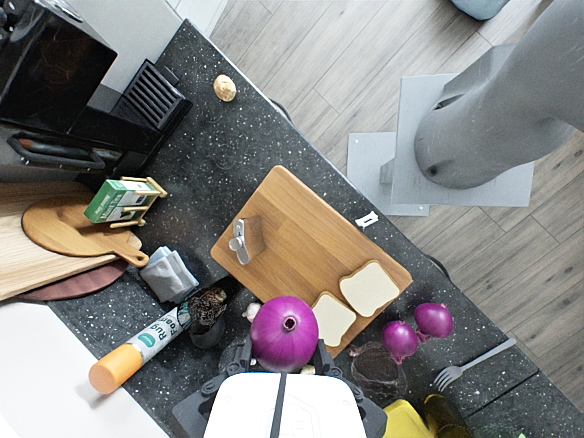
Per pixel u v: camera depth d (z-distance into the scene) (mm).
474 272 1341
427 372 539
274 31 1362
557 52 218
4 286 375
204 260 600
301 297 530
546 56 229
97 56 342
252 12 1370
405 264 518
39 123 350
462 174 497
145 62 525
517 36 1174
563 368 1324
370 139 1334
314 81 1359
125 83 548
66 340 426
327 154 1396
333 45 1319
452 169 500
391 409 521
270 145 536
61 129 380
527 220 1266
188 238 600
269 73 1395
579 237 1235
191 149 569
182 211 593
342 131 1366
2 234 421
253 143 542
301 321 216
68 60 320
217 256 553
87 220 541
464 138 421
